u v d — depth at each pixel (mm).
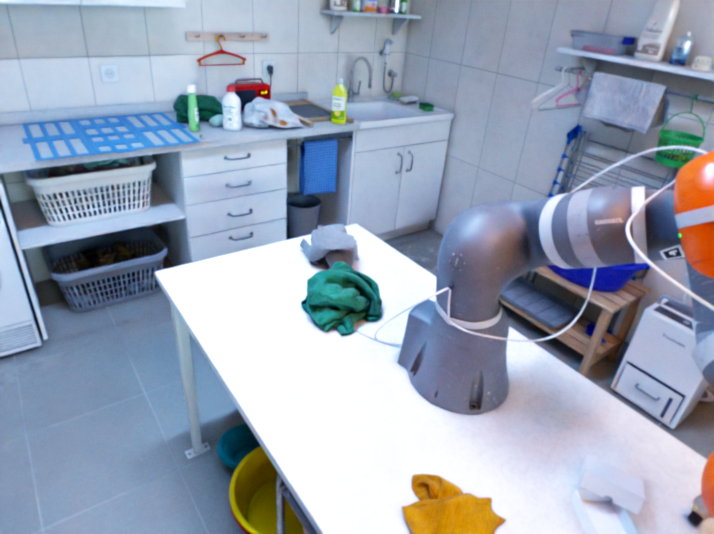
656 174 2354
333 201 3259
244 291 1431
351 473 925
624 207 756
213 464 1829
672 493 932
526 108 2856
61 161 2026
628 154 2441
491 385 1071
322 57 3197
